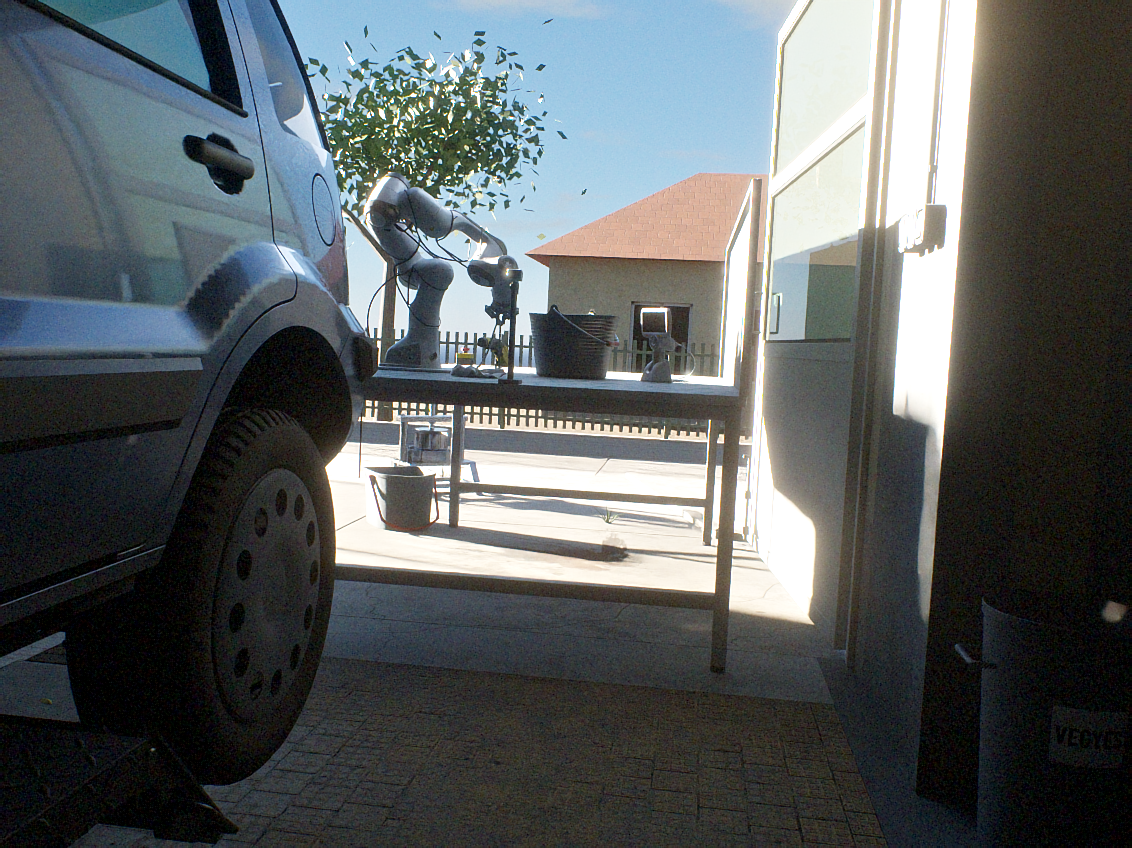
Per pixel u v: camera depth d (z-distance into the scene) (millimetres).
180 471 1261
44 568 1026
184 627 1370
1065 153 1964
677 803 1989
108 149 1140
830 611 3100
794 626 3326
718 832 1879
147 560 1241
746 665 2887
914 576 2214
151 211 1223
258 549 1557
